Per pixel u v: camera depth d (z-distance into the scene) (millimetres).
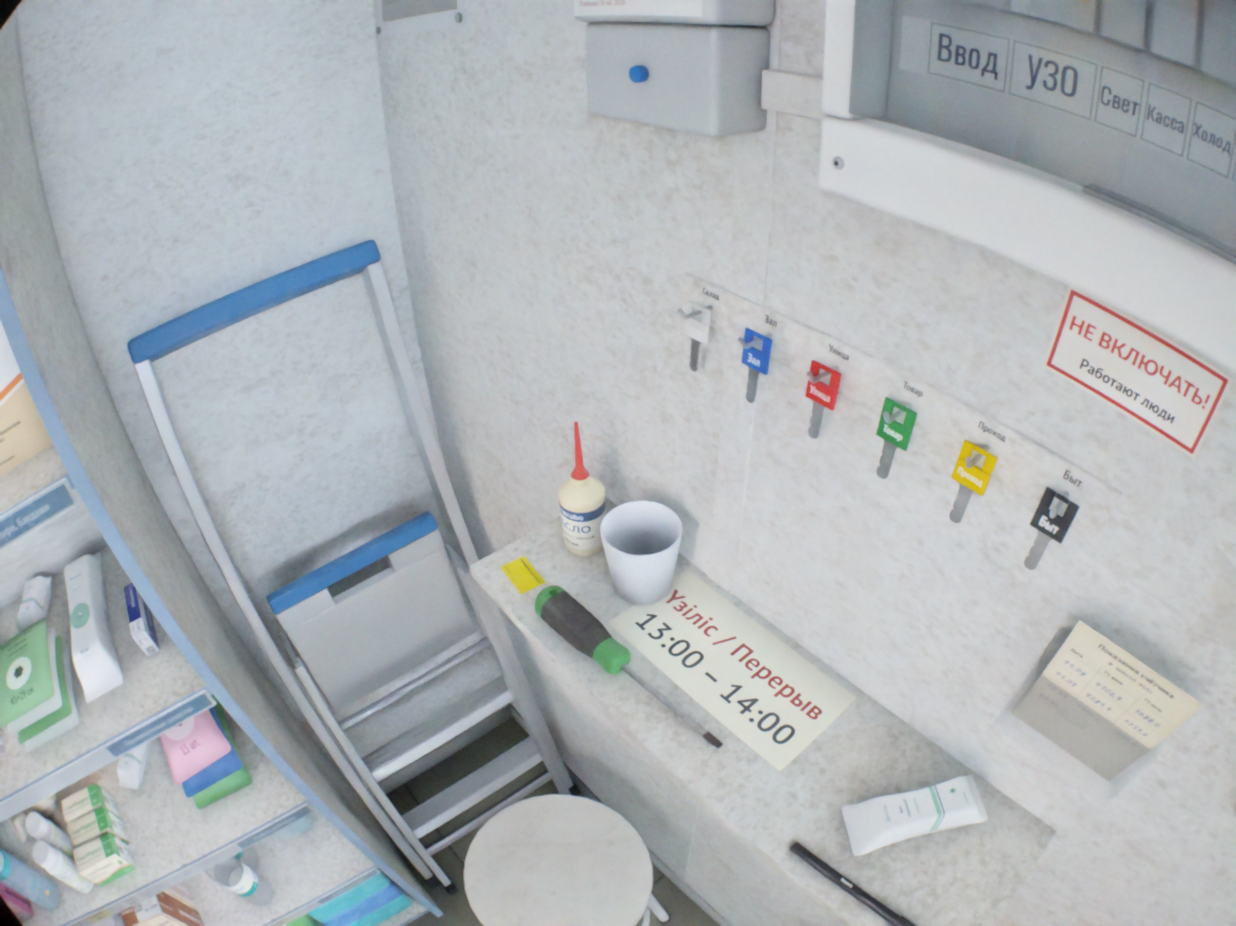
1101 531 317
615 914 901
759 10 320
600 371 653
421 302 940
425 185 775
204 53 573
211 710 818
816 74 337
